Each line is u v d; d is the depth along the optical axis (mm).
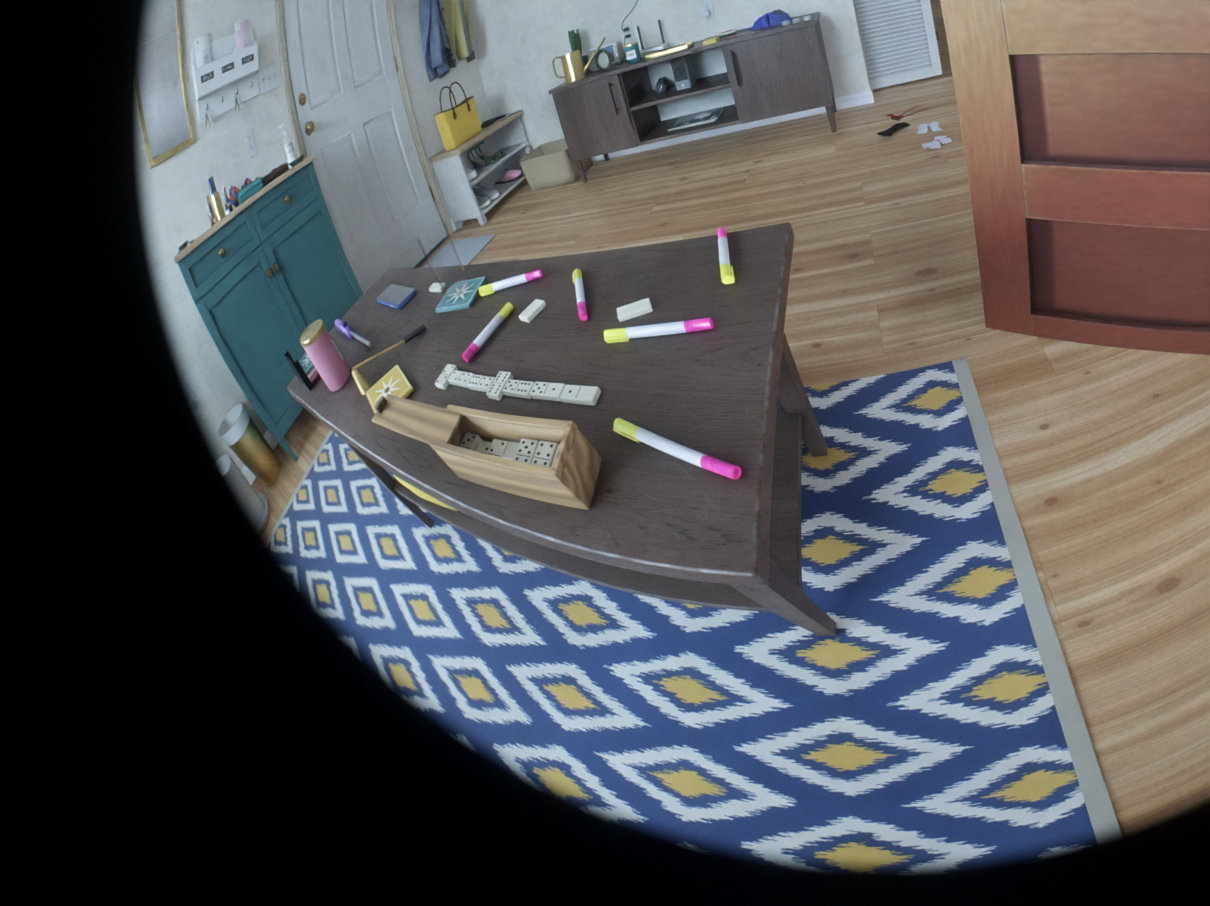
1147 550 449
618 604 408
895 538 596
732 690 277
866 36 3121
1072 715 187
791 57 2460
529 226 2064
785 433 704
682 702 227
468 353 440
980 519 607
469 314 553
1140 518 516
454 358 441
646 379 439
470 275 678
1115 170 811
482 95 2673
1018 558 513
